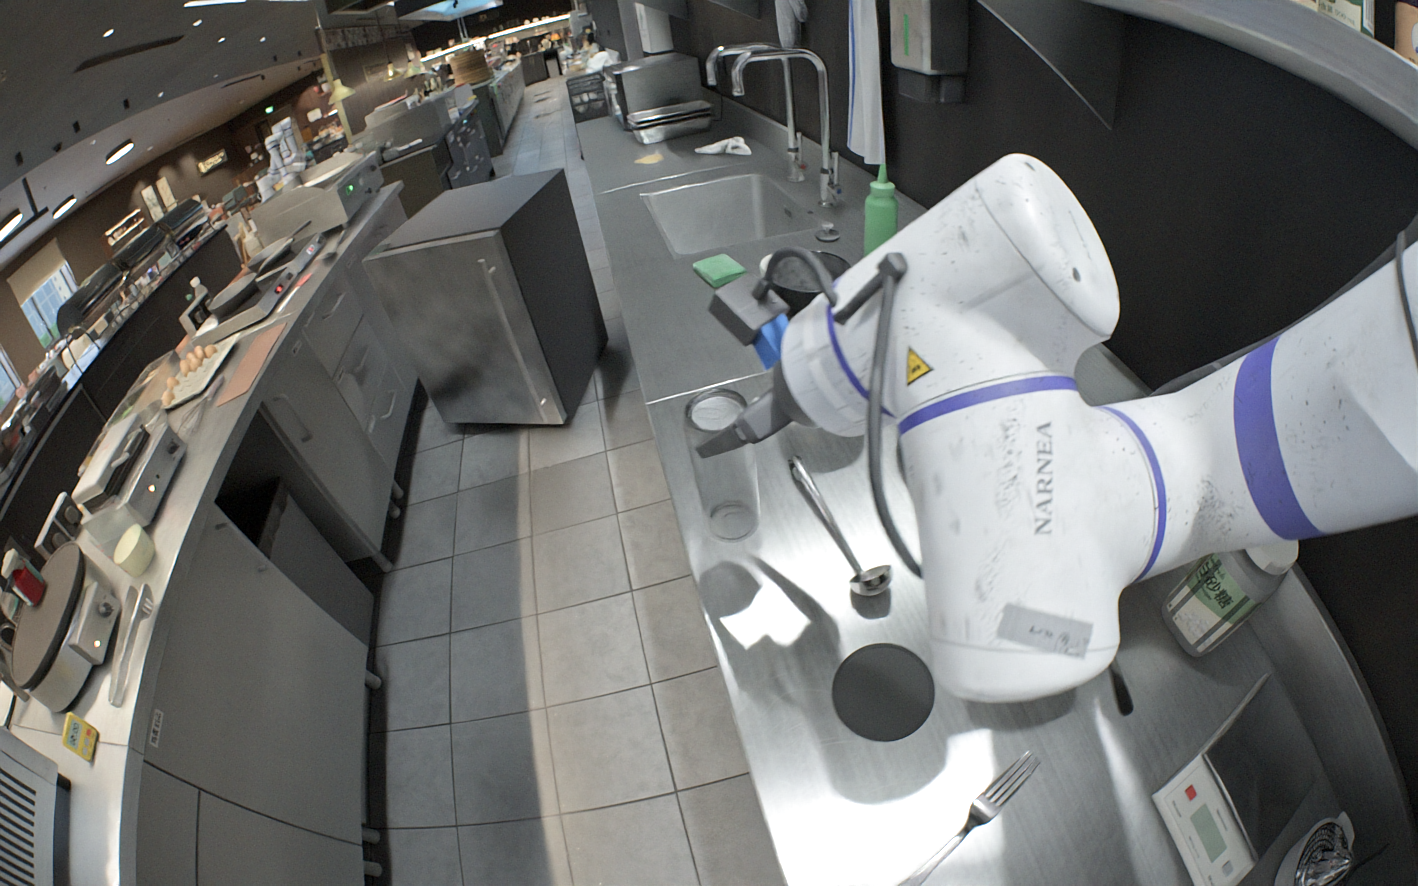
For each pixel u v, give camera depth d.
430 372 1.977
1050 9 0.357
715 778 1.162
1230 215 0.344
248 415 1.002
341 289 1.679
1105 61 0.399
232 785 0.624
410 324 1.812
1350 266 0.210
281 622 0.991
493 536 1.789
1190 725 0.336
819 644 0.495
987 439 0.213
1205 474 0.183
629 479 1.903
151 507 0.742
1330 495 0.109
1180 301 0.453
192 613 0.708
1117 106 0.438
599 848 1.052
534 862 1.026
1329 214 0.218
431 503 1.936
